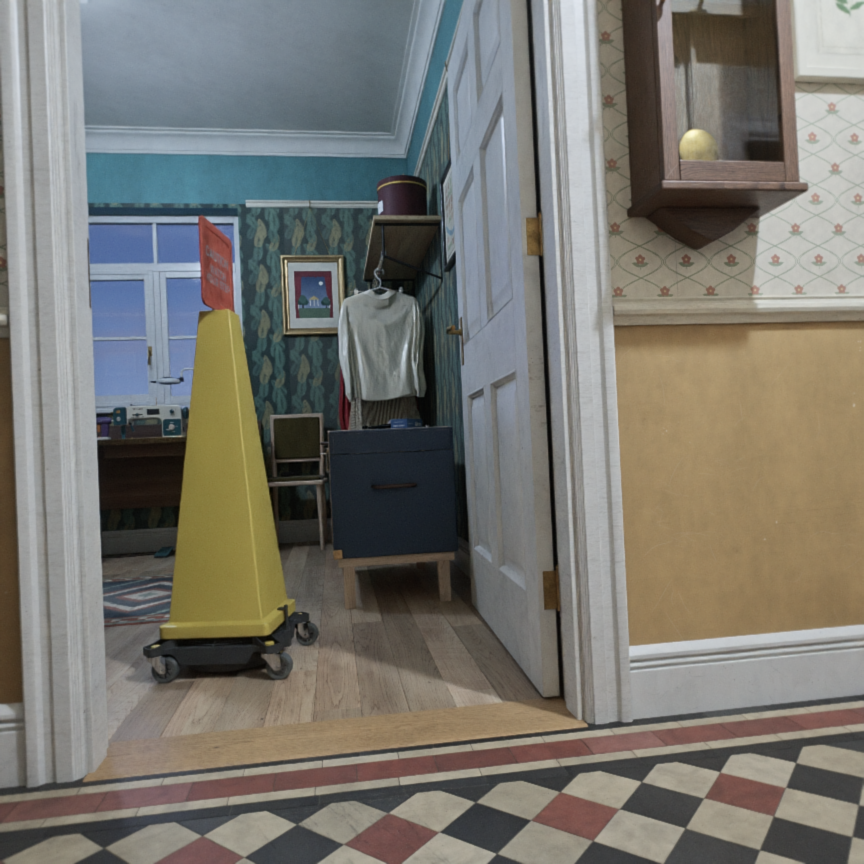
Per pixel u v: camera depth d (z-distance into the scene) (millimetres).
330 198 4821
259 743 1424
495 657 1941
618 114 1508
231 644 1886
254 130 4634
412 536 2638
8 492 1312
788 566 1547
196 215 4833
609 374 1464
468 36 2158
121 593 3123
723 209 1464
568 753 1320
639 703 1470
